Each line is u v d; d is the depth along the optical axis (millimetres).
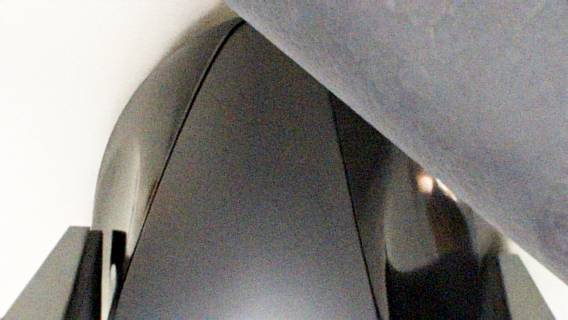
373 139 233
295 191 226
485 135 75
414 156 81
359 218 229
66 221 272
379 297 230
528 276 248
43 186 270
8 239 276
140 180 239
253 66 232
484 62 73
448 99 75
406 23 75
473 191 78
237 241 225
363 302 228
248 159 226
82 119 263
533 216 75
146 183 237
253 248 225
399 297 237
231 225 225
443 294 246
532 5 71
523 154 74
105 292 260
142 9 252
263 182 225
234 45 235
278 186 226
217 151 228
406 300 238
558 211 74
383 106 79
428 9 74
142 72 257
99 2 253
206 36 239
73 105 262
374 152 233
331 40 78
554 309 260
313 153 228
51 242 274
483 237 257
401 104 77
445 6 73
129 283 235
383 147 234
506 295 242
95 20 255
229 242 225
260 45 234
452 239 244
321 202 227
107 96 260
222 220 226
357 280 228
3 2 257
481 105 74
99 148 265
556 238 75
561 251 76
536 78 72
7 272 279
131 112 247
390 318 231
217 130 230
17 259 277
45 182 270
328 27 78
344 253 227
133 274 234
